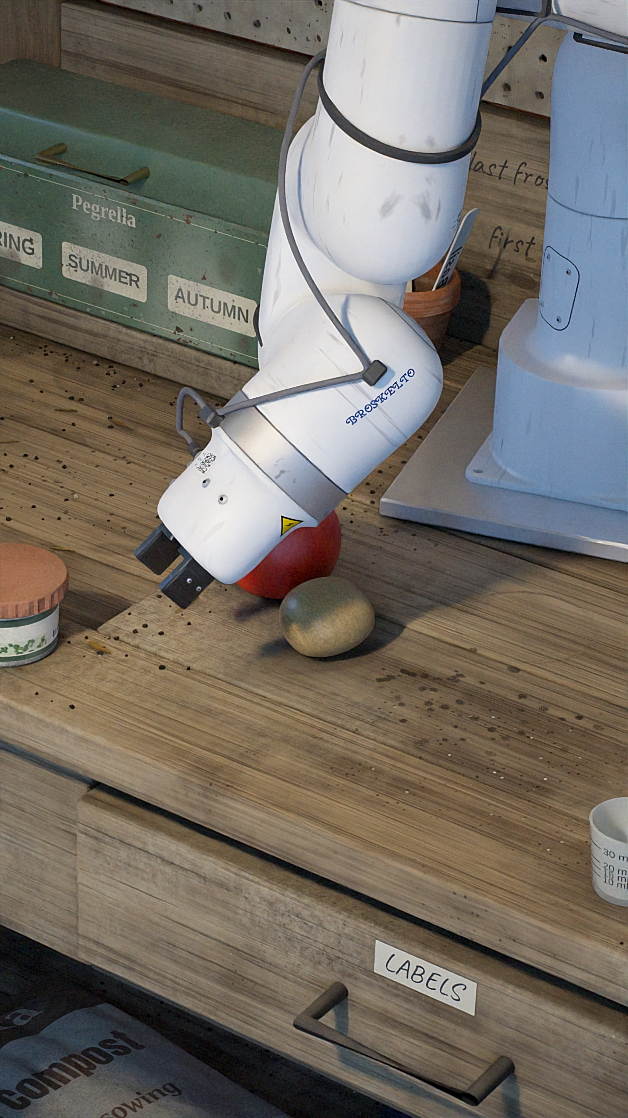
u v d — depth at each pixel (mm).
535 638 1622
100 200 1943
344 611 1573
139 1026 2285
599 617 1646
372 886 1440
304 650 1580
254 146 1912
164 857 1537
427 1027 1472
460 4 1401
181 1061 2237
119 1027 2272
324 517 1492
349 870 1445
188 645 1602
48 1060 2220
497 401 1766
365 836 1444
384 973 1475
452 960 1447
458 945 1457
